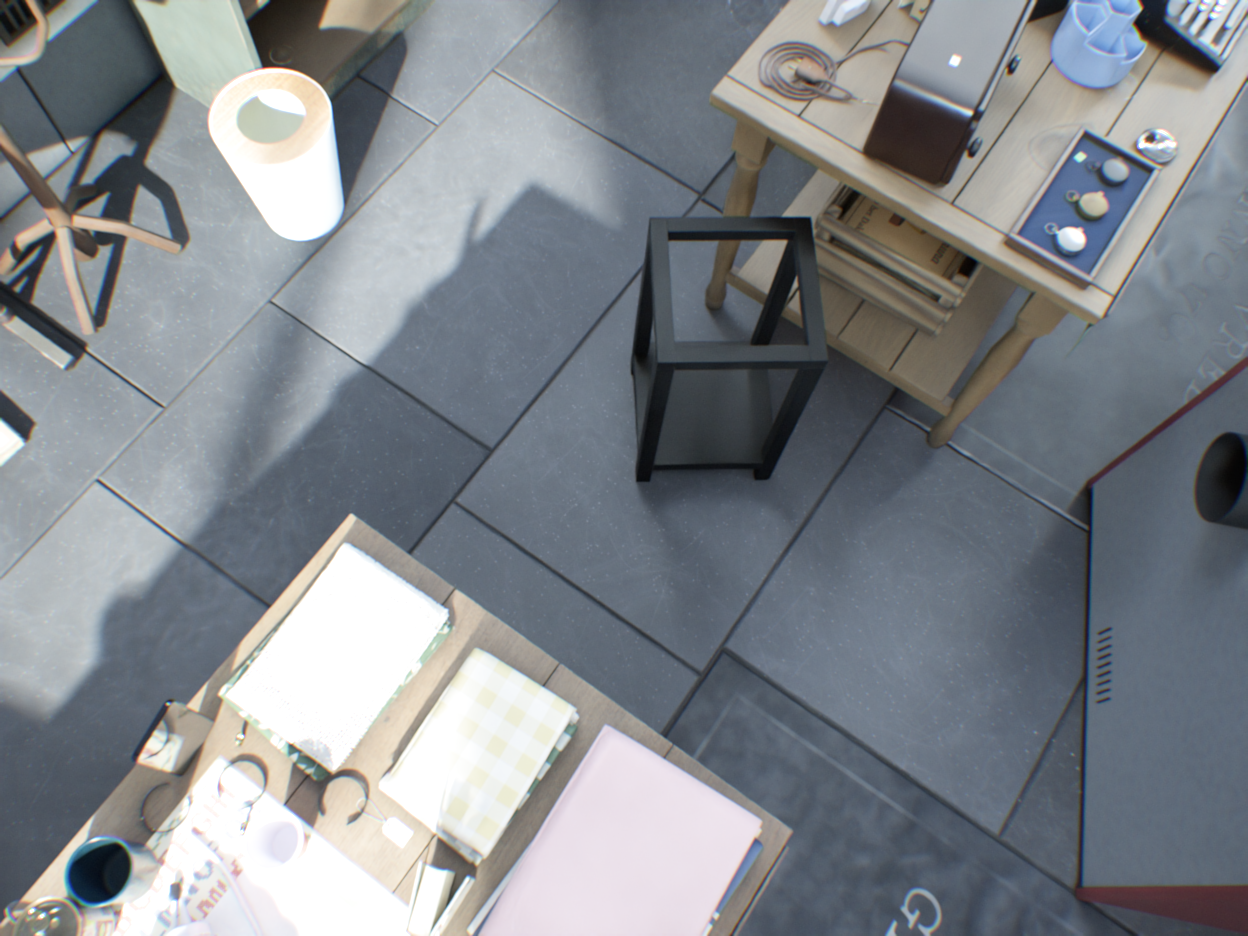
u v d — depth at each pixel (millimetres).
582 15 2880
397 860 1364
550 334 2515
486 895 1353
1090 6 1814
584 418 2438
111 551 2281
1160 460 2097
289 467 2368
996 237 1752
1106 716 2111
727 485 2390
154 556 2281
